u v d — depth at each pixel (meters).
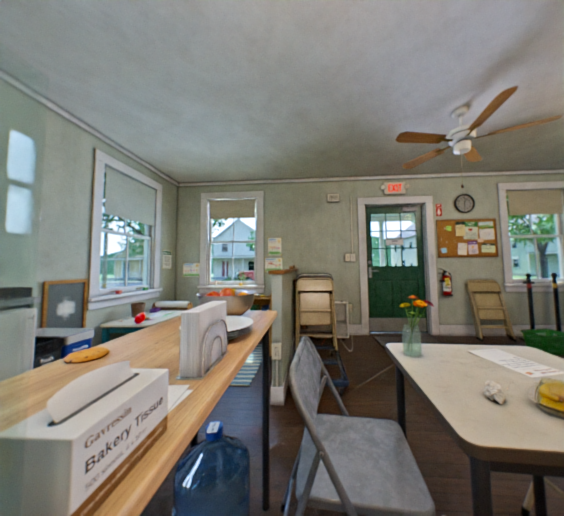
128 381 0.274
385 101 2.057
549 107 2.161
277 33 1.448
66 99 1.987
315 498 0.639
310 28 1.420
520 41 1.519
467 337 3.410
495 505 1.023
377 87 1.895
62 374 0.468
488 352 0.893
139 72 1.723
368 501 0.627
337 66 1.692
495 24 1.410
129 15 1.336
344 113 2.212
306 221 3.783
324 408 1.739
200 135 2.549
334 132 2.522
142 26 1.397
